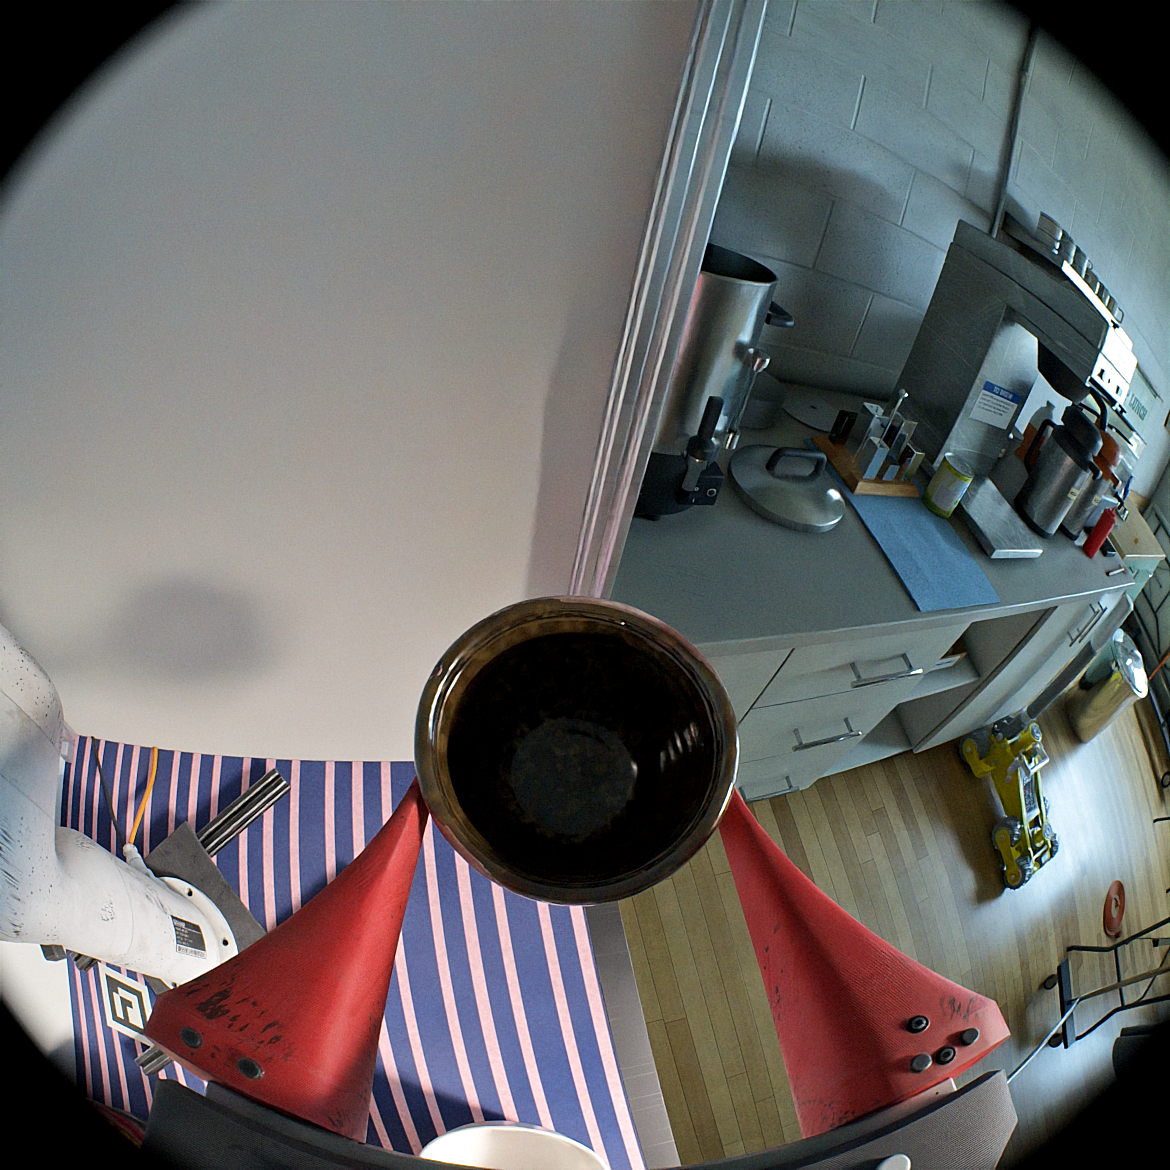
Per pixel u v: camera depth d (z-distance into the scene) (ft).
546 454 0.876
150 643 1.007
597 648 0.615
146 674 1.087
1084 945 3.245
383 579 1.015
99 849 0.619
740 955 3.797
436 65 0.372
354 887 0.303
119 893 0.580
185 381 0.613
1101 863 4.189
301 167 0.438
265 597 0.985
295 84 0.322
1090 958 3.031
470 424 0.808
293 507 0.846
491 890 1.384
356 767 1.550
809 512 2.705
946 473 2.942
